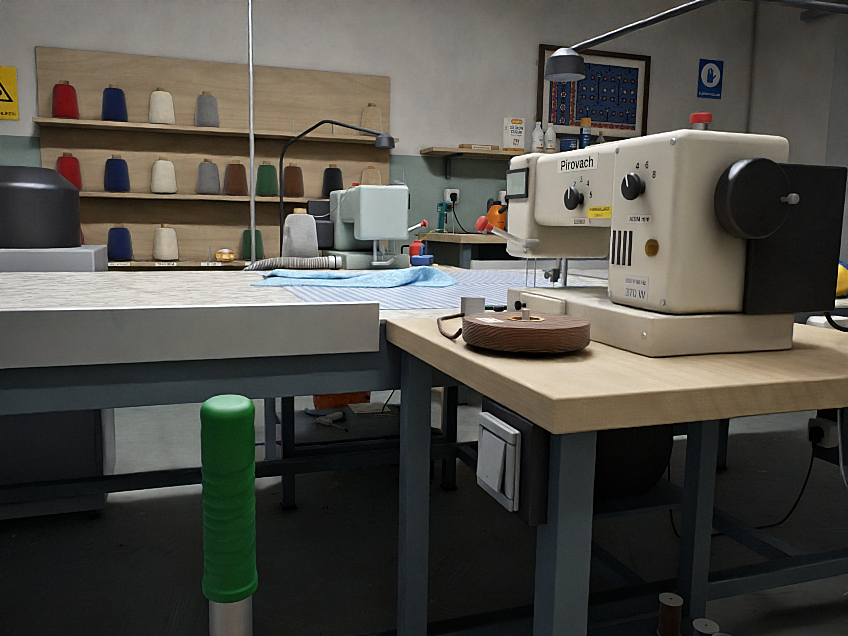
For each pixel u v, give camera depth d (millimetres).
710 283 850
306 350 1087
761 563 1597
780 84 4602
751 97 4834
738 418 3562
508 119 4139
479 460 758
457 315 1152
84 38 3483
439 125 4140
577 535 687
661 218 848
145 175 3636
